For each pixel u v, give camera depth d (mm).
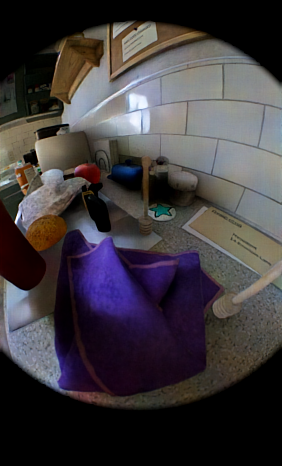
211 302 93
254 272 111
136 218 215
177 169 283
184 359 50
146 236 177
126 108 308
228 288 104
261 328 58
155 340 61
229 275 116
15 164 954
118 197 283
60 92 554
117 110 341
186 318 78
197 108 174
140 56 164
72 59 252
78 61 281
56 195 245
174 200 243
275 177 124
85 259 136
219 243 154
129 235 179
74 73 377
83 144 489
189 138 221
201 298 90
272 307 69
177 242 166
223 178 203
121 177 334
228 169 188
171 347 58
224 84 112
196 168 242
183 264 127
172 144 260
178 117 213
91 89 402
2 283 762
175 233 181
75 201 275
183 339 66
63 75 360
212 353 56
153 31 97
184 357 52
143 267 116
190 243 163
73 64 293
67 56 219
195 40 78
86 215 225
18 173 247
